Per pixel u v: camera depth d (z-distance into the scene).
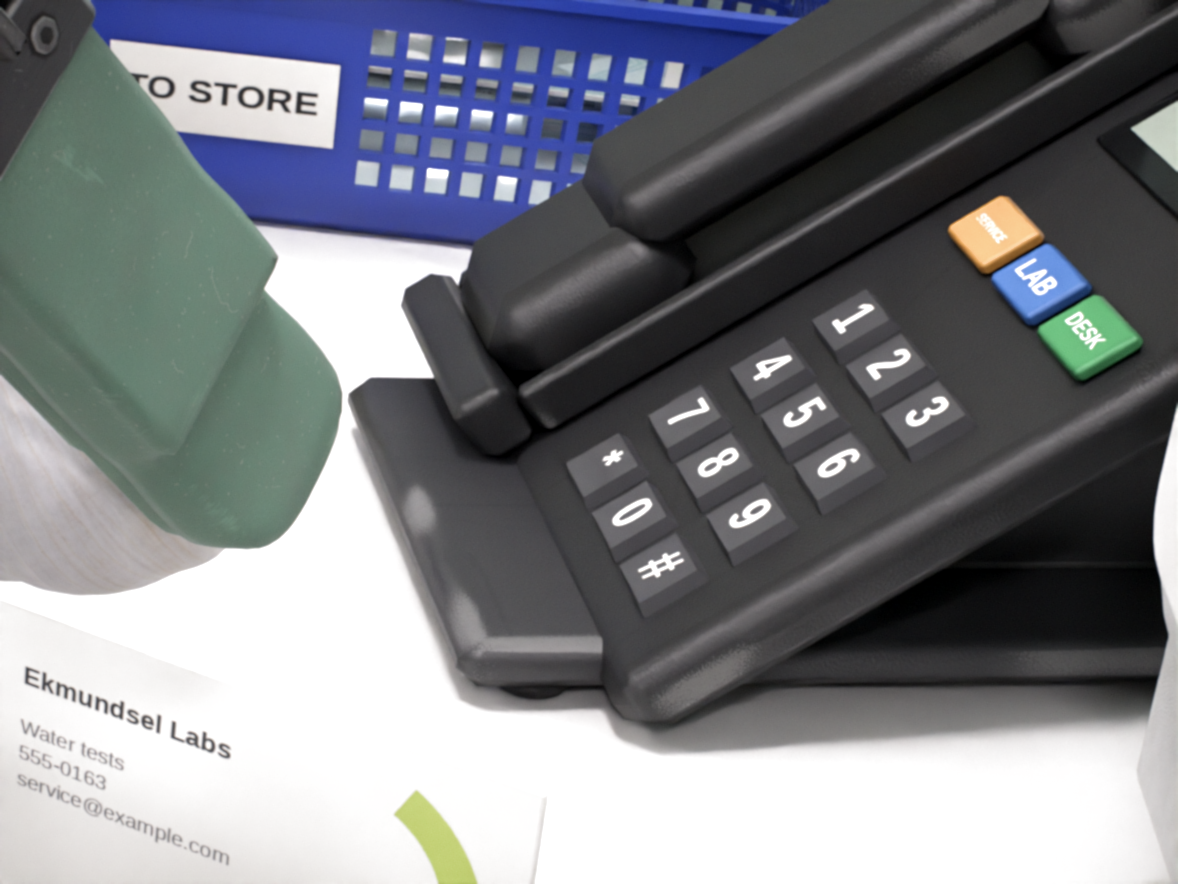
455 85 0.873
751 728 0.586
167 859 0.492
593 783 0.563
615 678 0.574
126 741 0.488
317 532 0.638
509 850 0.461
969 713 0.600
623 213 0.642
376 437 0.655
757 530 0.577
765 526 0.577
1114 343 0.566
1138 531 0.628
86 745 0.492
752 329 0.637
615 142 0.656
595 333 0.643
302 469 0.388
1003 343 0.590
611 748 0.575
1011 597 0.616
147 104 0.352
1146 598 0.622
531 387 0.638
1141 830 0.569
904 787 0.573
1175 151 0.608
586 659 0.581
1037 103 0.630
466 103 0.760
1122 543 0.629
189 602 0.607
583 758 0.571
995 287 0.601
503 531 0.618
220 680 0.475
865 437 0.588
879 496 0.572
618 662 0.574
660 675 0.568
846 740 0.586
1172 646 0.495
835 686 0.604
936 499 0.565
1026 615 0.610
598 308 0.641
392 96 0.760
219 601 0.608
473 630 0.582
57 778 0.497
